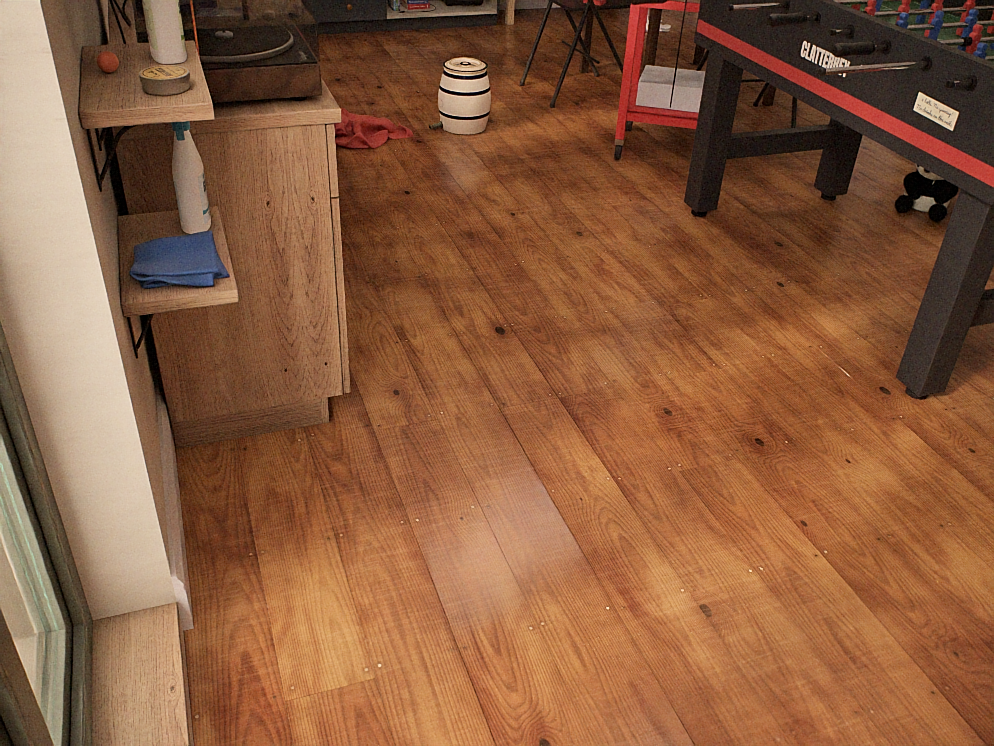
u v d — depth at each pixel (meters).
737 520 2.142
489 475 2.240
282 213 2.032
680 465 2.298
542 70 4.981
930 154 2.302
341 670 1.761
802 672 1.797
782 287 3.077
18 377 1.418
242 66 1.878
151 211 1.933
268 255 2.075
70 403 1.471
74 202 1.302
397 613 1.879
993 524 2.164
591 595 1.938
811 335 2.832
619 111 3.840
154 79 1.469
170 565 1.761
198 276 1.662
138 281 1.672
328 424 2.381
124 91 1.498
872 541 2.102
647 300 2.971
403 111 4.361
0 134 1.222
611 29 5.741
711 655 1.822
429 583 1.949
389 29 5.515
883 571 2.026
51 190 1.283
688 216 3.511
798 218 3.534
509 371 2.610
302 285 2.145
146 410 1.818
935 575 2.022
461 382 2.557
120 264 1.722
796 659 1.822
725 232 3.408
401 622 1.861
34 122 1.228
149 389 2.012
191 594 1.900
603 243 3.296
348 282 2.995
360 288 2.966
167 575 1.732
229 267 1.728
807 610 1.926
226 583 1.928
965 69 2.162
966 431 2.458
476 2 5.690
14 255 1.315
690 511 2.162
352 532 2.064
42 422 1.473
